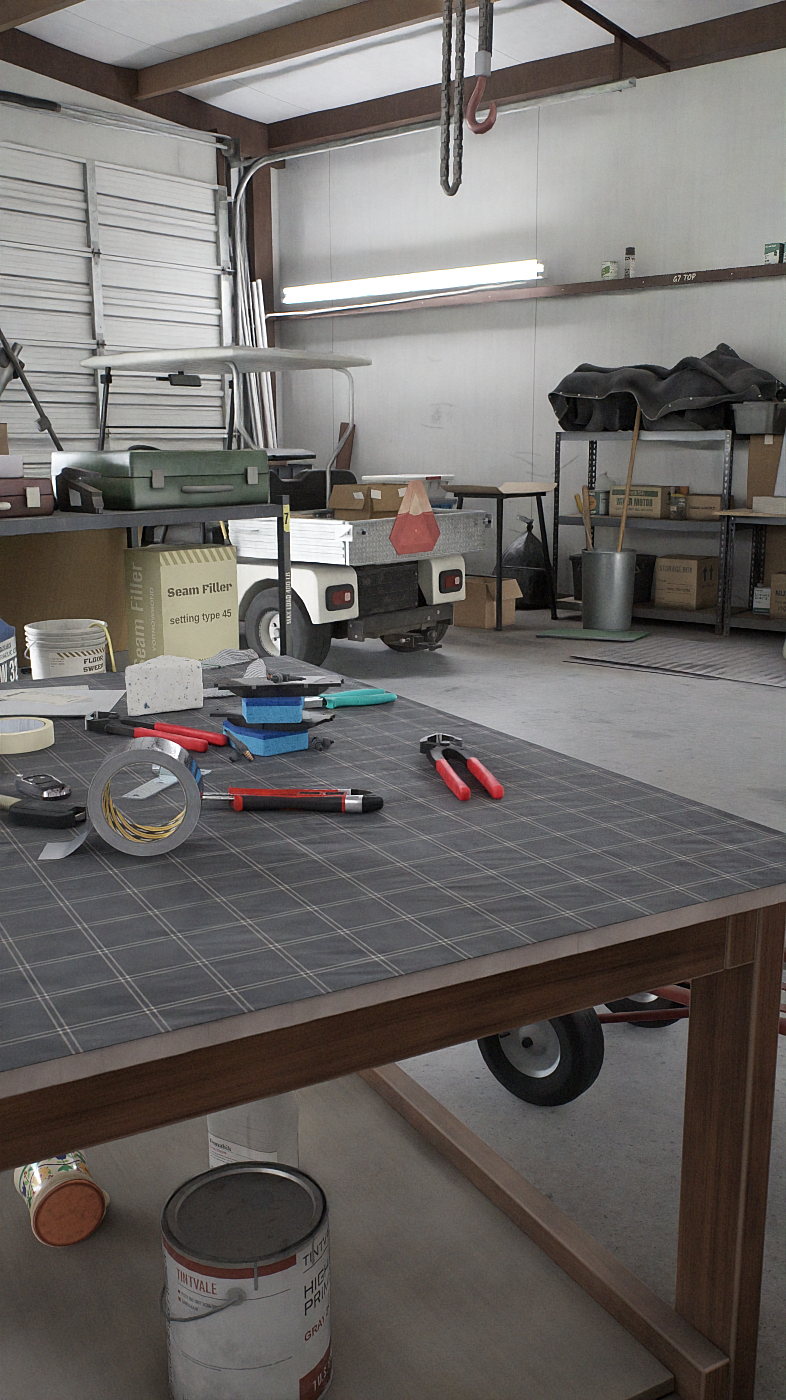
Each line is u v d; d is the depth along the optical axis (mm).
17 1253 1456
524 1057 2210
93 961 885
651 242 8100
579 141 8300
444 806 1257
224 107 9378
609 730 5057
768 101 7459
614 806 1254
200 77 8303
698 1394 1234
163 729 1552
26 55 8109
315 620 5931
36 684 1901
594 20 6988
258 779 1361
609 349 8425
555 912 973
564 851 1118
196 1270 1158
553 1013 1036
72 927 947
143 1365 1279
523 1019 1021
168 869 1075
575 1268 1404
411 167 9215
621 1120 2157
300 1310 1184
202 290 9348
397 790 1315
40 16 7386
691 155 7824
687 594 7722
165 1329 1330
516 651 6962
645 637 7436
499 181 8744
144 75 8741
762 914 1141
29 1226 1506
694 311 7992
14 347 3143
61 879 1052
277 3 7446
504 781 1348
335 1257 1446
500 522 7665
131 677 1658
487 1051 2237
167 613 3105
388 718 1657
